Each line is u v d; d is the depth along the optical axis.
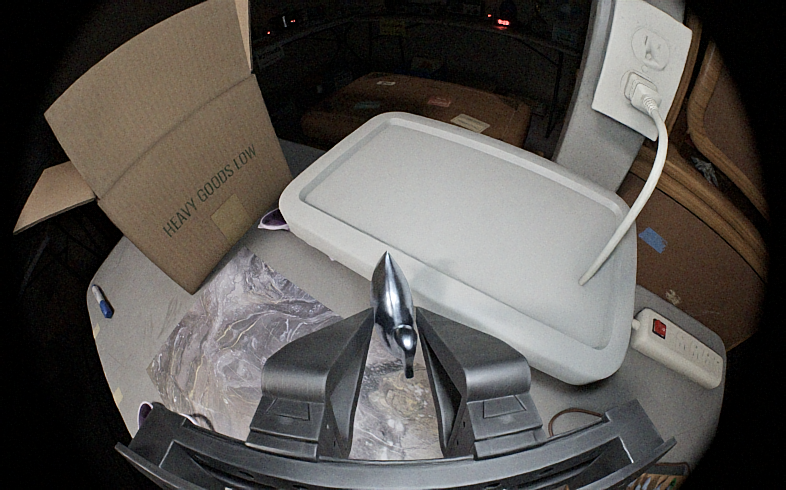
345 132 0.660
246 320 0.295
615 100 0.147
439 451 0.201
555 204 0.216
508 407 0.059
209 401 0.232
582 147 0.240
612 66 0.129
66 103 0.080
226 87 0.251
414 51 2.500
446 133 0.279
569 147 0.251
